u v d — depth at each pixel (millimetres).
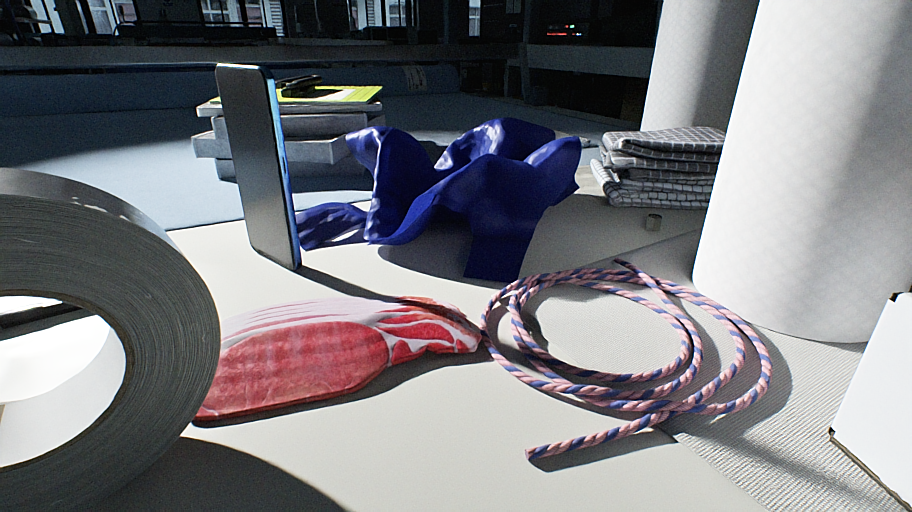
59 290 167
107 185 616
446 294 357
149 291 186
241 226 485
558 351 293
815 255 282
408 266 401
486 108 1263
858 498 200
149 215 514
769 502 197
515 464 216
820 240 278
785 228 287
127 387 192
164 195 578
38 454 179
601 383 266
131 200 560
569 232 469
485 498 200
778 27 272
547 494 202
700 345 288
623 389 259
